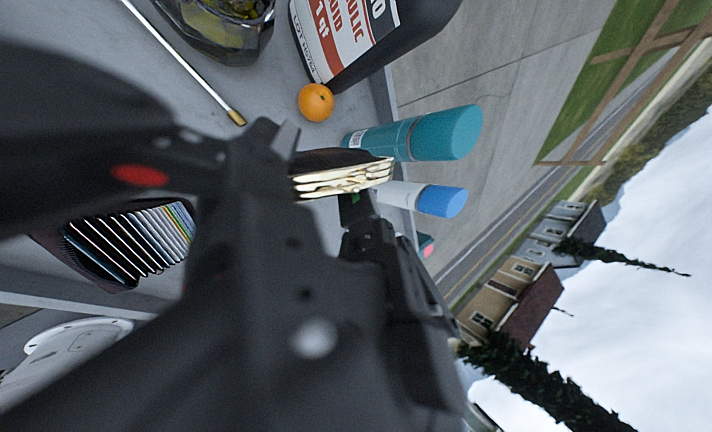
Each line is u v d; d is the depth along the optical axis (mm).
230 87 184
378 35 131
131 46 141
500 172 3220
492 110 1935
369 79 259
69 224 132
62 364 269
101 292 195
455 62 1283
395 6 112
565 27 1952
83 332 317
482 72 1515
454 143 159
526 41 1661
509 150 2906
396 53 147
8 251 155
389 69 237
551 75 2379
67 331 314
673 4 2321
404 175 372
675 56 2546
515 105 2202
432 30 125
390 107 270
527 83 2094
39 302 157
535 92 2354
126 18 134
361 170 74
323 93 198
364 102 277
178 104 169
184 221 202
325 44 166
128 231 154
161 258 176
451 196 221
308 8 154
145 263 164
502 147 2658
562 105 3369
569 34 2089
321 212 338
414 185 270
